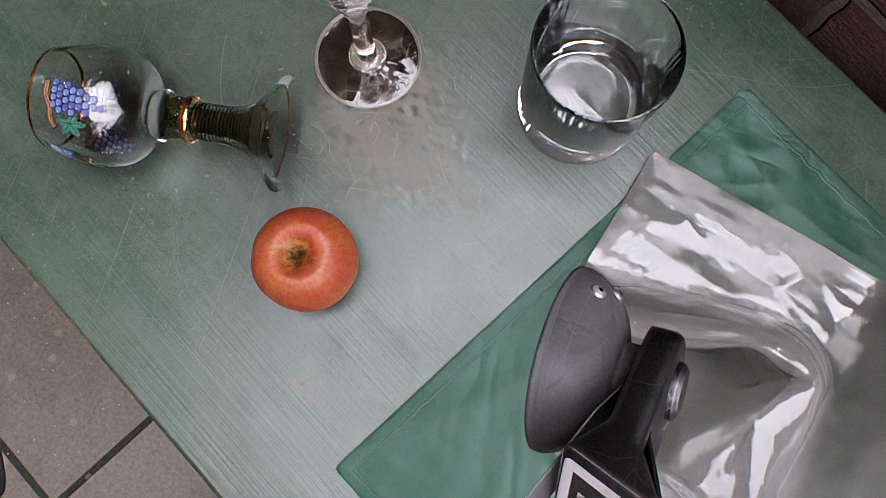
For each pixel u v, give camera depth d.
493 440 0.458
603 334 0.141
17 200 0.483
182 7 0.502
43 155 0.488
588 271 0.150
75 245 0.479
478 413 0.460
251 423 0.461
